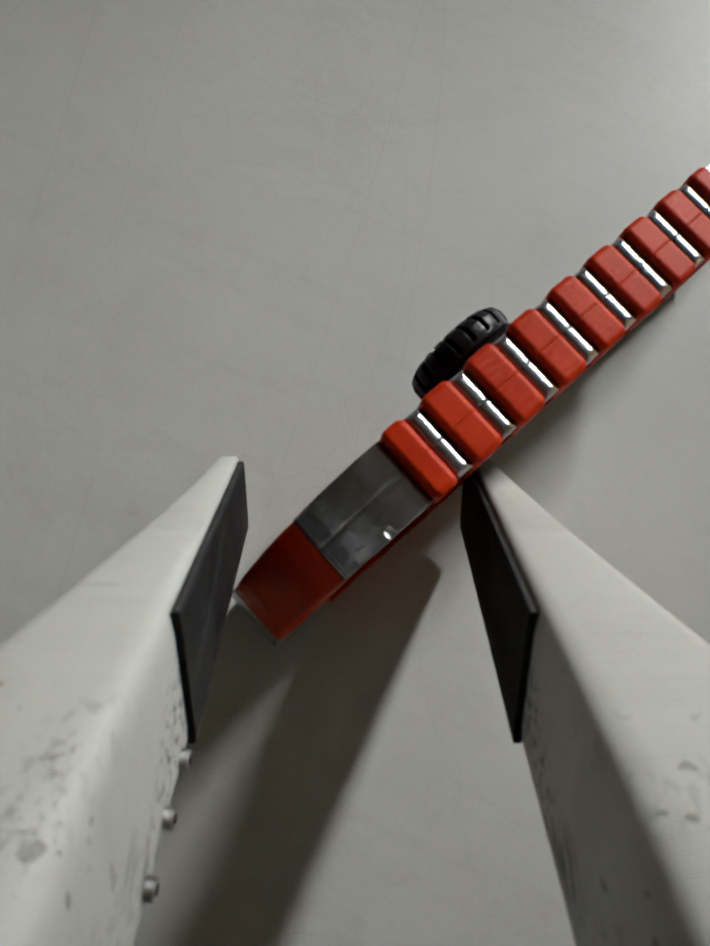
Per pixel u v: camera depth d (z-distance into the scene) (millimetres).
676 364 162
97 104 169
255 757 143
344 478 114
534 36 177
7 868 53
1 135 167
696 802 58
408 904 138
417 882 139
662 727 67
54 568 148
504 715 146
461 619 149
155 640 83
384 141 170
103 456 153
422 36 176
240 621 148
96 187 165
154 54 172
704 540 154
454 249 165
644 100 175
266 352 159
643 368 161
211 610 108
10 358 157
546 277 165
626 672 75
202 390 157
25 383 156
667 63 177
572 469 156
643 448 158
